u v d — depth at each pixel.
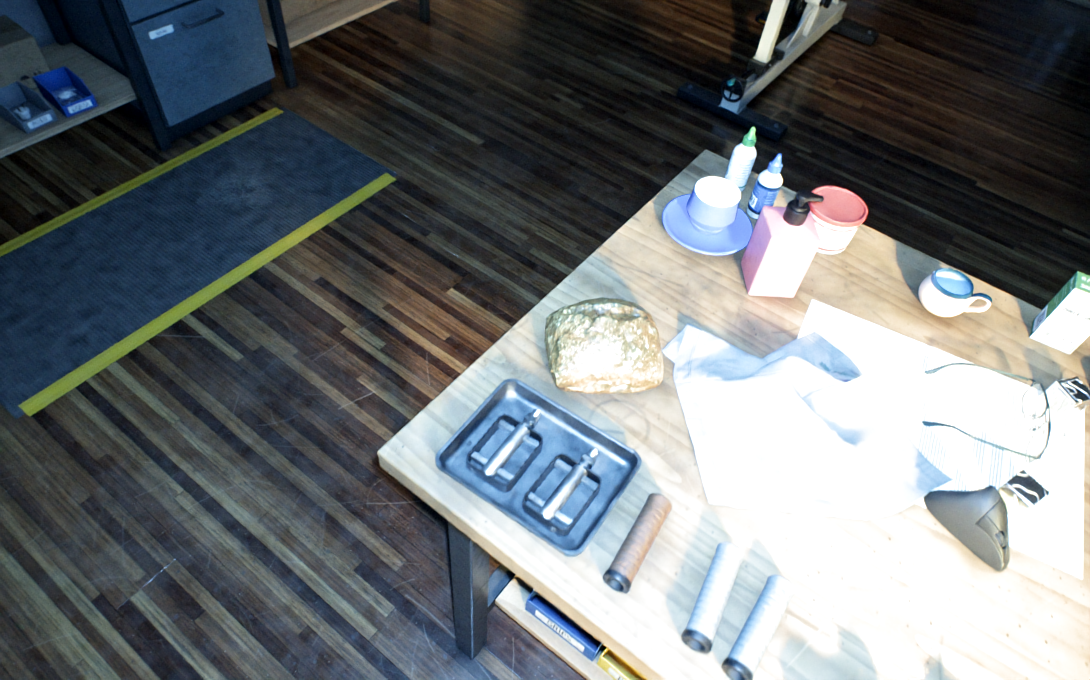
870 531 0.906
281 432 1.907
